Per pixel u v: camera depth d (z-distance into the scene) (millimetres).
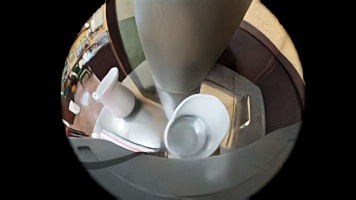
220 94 218
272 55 147
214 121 84
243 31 175
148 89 206
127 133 138
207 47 79
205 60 103
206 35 62
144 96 194
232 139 148
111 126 136
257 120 176
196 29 56
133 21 576
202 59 100
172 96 201
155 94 200
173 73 130
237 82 256
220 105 78
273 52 126
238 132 158
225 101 207
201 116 97
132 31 706
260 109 201
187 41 71
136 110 171
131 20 532
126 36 675
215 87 230
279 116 109
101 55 485
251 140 142
